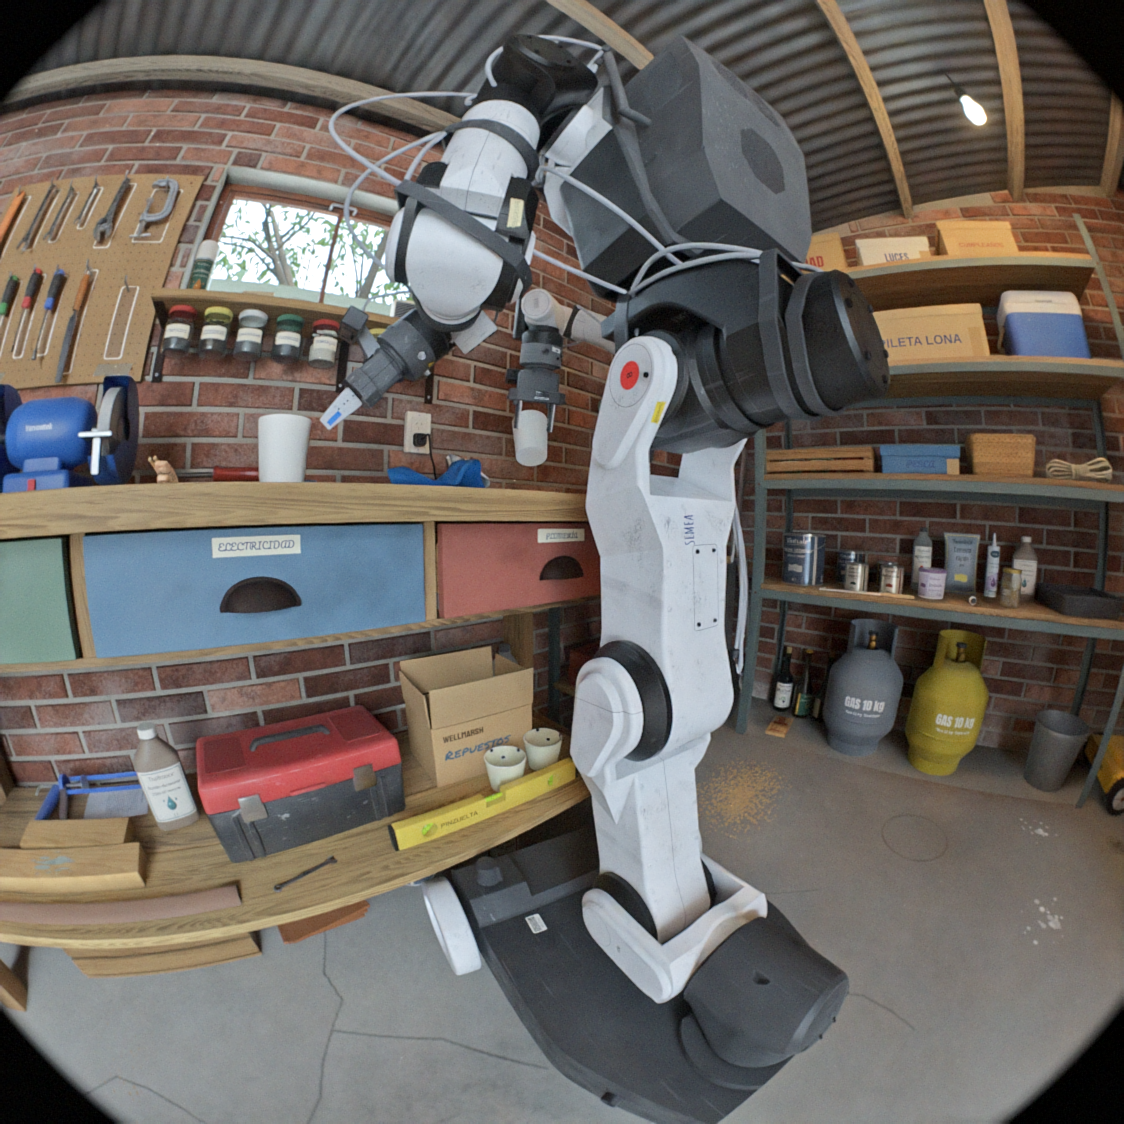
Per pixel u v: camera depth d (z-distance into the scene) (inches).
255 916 14.64
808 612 64.47
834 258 43.04
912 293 40.14
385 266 11.64
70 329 15.23
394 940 22.62
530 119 11.06
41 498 7.41
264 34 11.90
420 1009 16.55
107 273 16.89
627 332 16.46
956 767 36.57
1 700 12.45
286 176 27.41
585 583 30.75
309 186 30.29
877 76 17.75
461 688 33.18
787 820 37.05
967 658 40.09
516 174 10.95
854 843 30.63
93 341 17.96
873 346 9.88
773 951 11.72
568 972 16.85
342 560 18.98
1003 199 24.71
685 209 11.82
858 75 17.94
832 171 38.30
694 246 11.83
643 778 17.87
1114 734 19.94
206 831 20.13
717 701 17.09
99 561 10.69
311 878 19.37
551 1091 10.91
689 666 16.59
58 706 17.70
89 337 17.53
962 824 26.82
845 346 9.11
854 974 15.70
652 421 14.76
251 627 15.95
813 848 31.66
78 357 17.18
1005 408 36.51
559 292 55.10
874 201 41.82
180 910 12.14
